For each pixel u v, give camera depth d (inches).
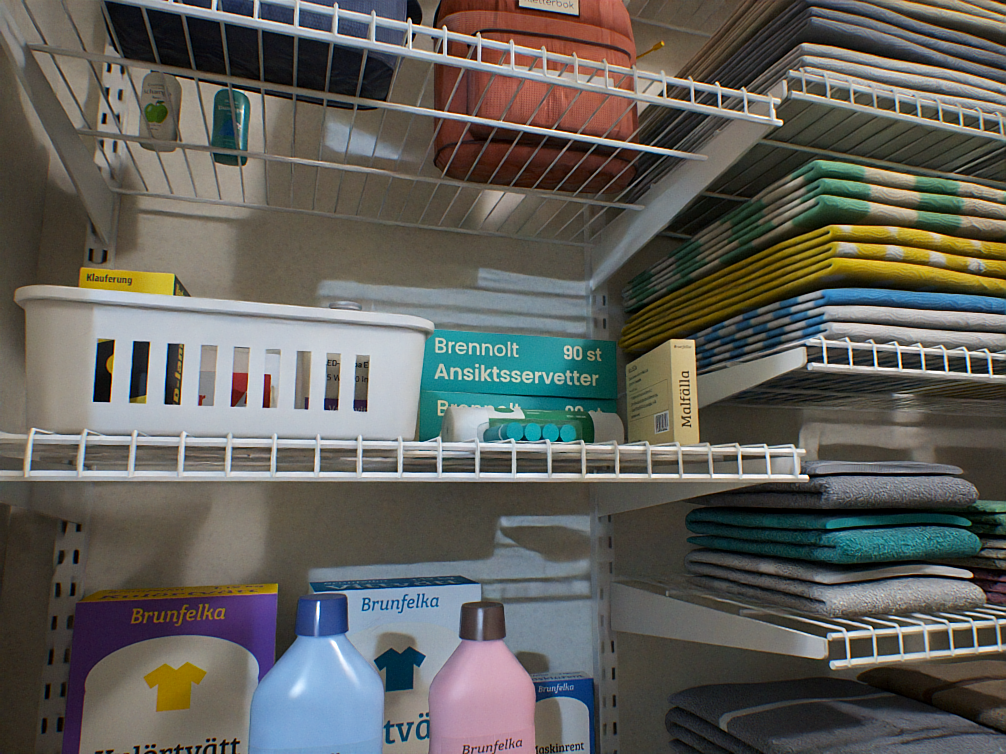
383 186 34.98
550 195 30.80
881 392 35.02
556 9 28.87
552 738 29.49
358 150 34.87
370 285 33.98
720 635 25.90
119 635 24.13
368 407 19.30
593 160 28.59
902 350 23.40
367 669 19.22
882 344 23.84
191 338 17.89
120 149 30.75
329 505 31.80
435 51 20.97
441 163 28.78
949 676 32.53
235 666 25.07
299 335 18.81
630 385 25.89
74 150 24.81
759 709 28.01
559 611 34.39
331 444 17.13
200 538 29.94
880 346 23.10
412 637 27.14
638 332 34.50
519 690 20.85
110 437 15.69
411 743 26.51
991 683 31.33
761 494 25.76
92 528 28.75
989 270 25.26
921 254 24.06
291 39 20.78
